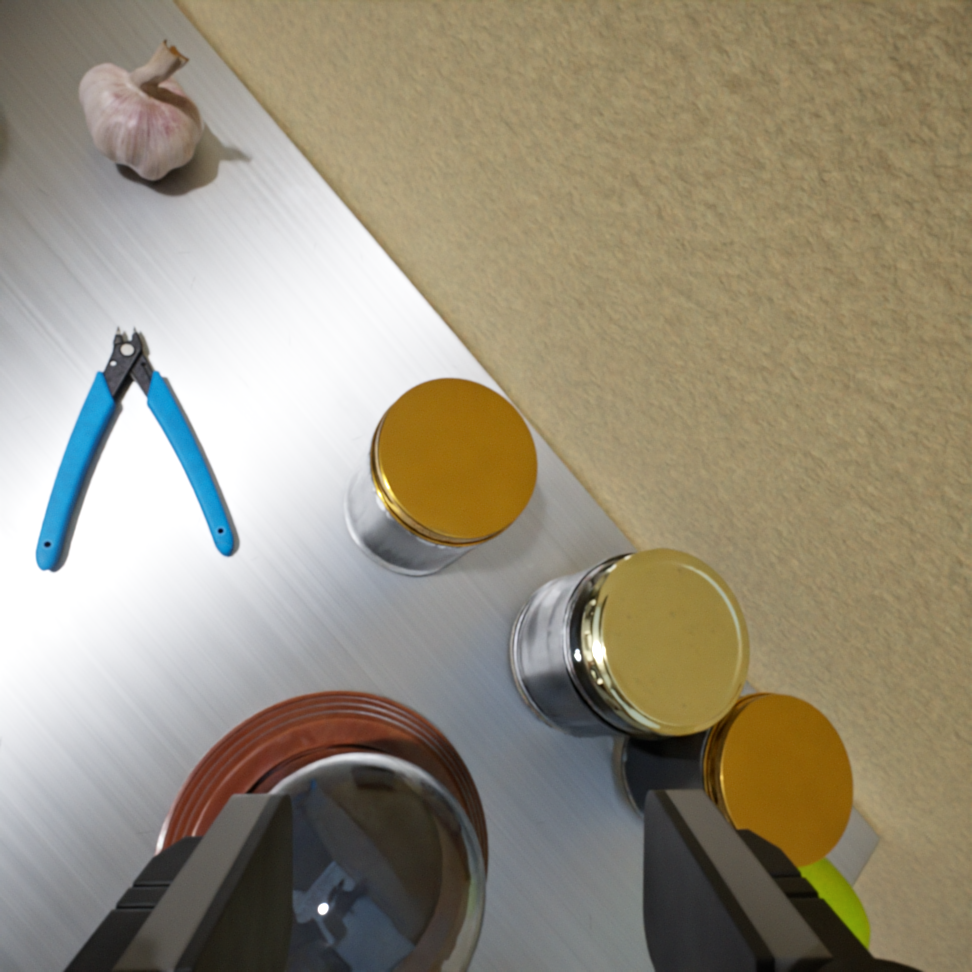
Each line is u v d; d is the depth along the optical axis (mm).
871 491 299
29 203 378
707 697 324
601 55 265
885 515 301
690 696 321
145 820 327
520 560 417
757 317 286
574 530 433
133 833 324
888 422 274
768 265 269
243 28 408
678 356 328
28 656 328
